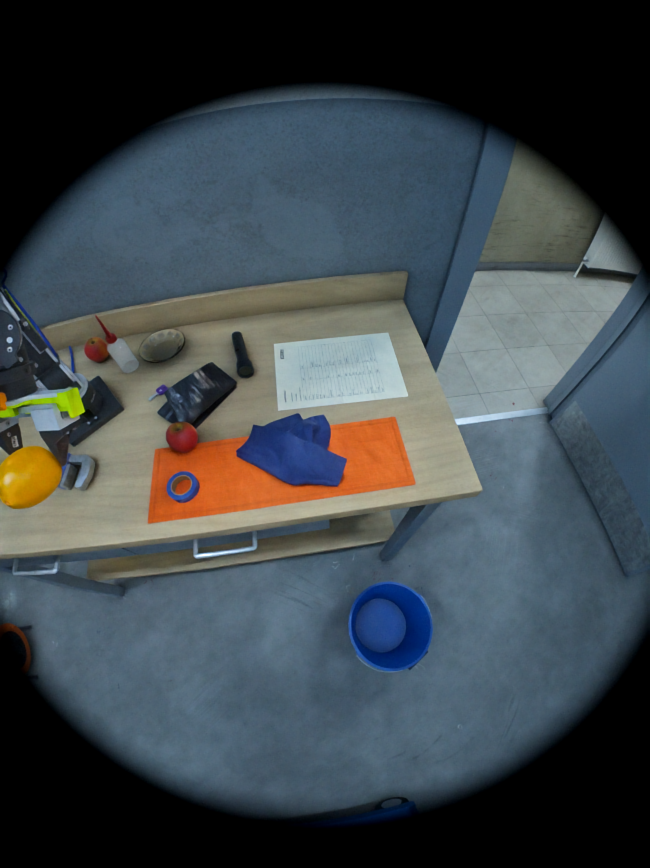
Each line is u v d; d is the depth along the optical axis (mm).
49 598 1327
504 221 2066
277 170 582
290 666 1216
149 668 1206
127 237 640
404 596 1187
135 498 622
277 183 605
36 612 1293
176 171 548
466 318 2136
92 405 686
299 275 801
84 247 632
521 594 1316
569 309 2205
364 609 1310
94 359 776
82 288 716
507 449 1652
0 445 383
